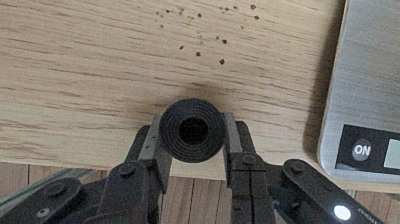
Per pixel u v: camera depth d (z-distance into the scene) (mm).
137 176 69
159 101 137
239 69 145
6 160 125
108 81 129
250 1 140
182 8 132
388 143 157
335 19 155
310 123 163
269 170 83
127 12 126
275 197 80
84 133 130
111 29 125
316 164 169
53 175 448
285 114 157
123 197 62
